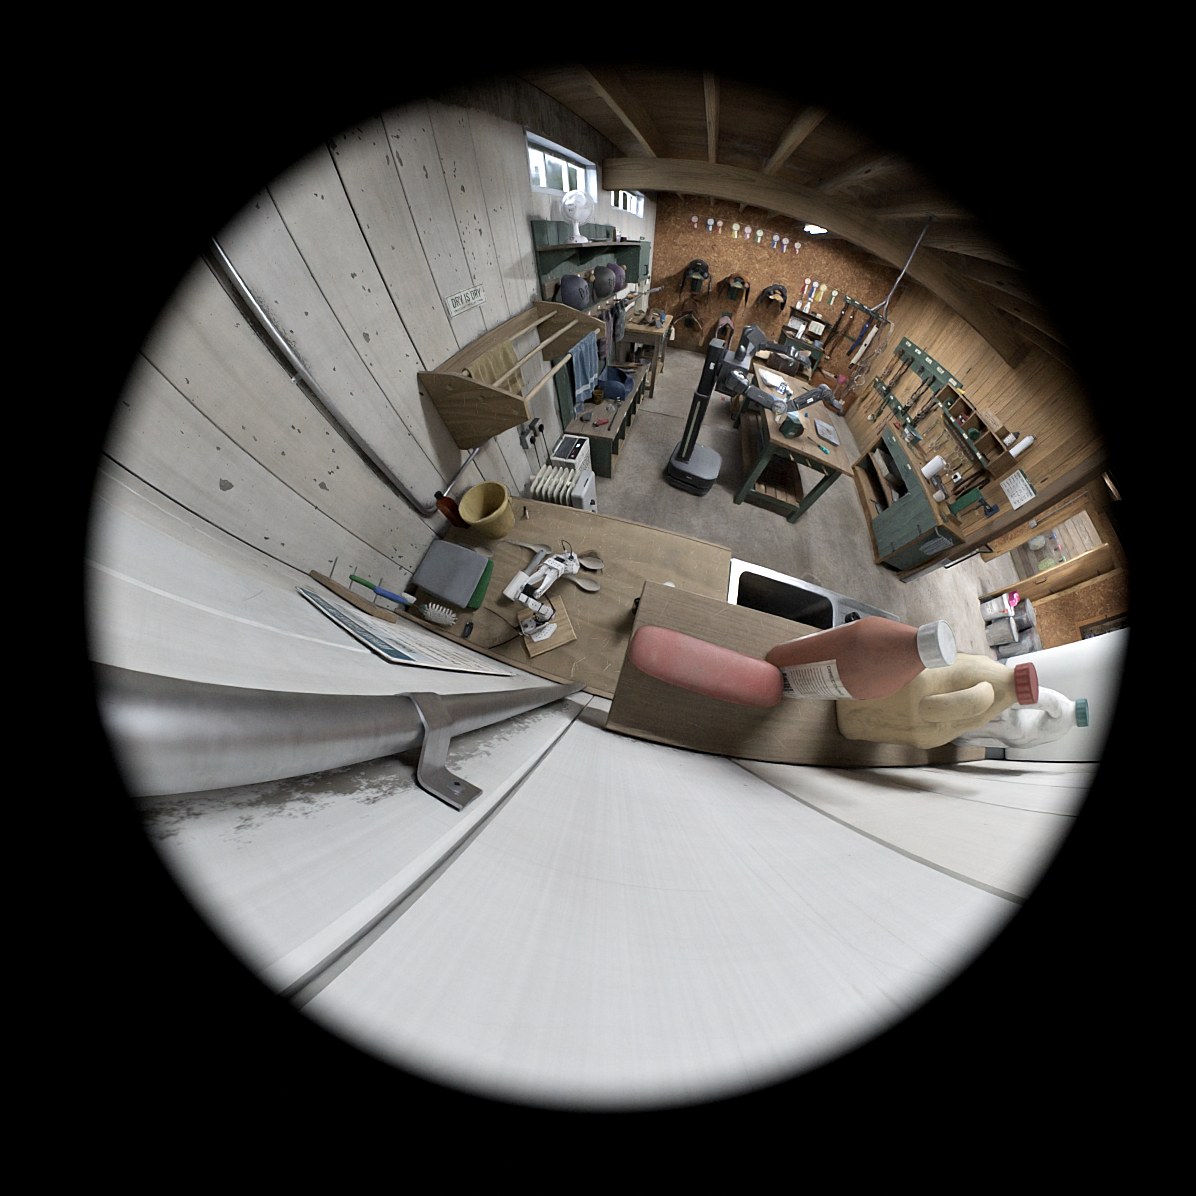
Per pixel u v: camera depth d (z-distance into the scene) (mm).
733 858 65
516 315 835
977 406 743
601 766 154
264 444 252
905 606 1746
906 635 118
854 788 146
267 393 211
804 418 1523
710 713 274
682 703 279
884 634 134
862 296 1482
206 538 117
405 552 812
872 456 2016
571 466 1704
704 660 248
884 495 2154
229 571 108
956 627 1612
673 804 114
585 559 921
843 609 859
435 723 75
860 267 1157
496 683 351
